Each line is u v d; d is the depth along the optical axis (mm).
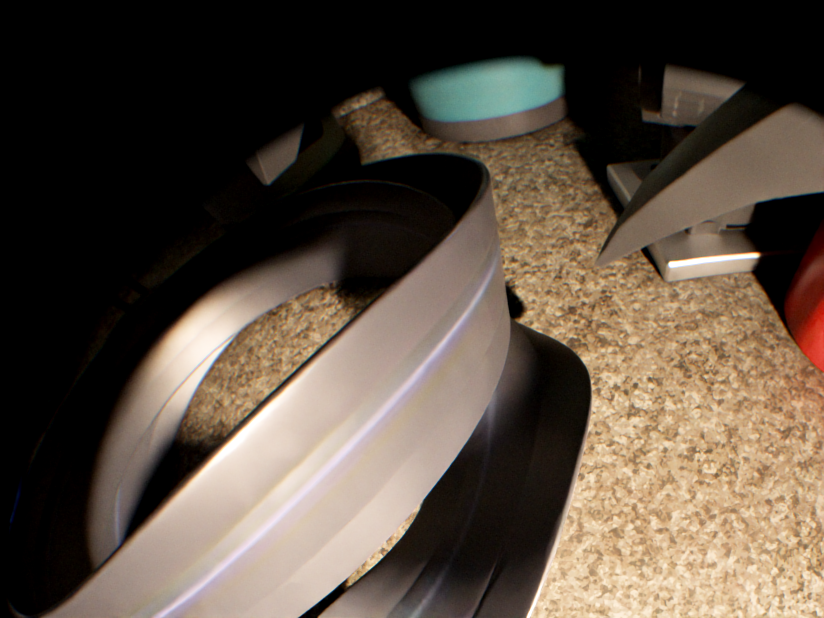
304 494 101
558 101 187
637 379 213
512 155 213
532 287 215
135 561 77
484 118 188
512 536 177
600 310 214
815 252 151
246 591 110
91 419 158
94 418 160
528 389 182
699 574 214
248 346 227
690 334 211
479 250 110
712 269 201
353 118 220
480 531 183
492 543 180
